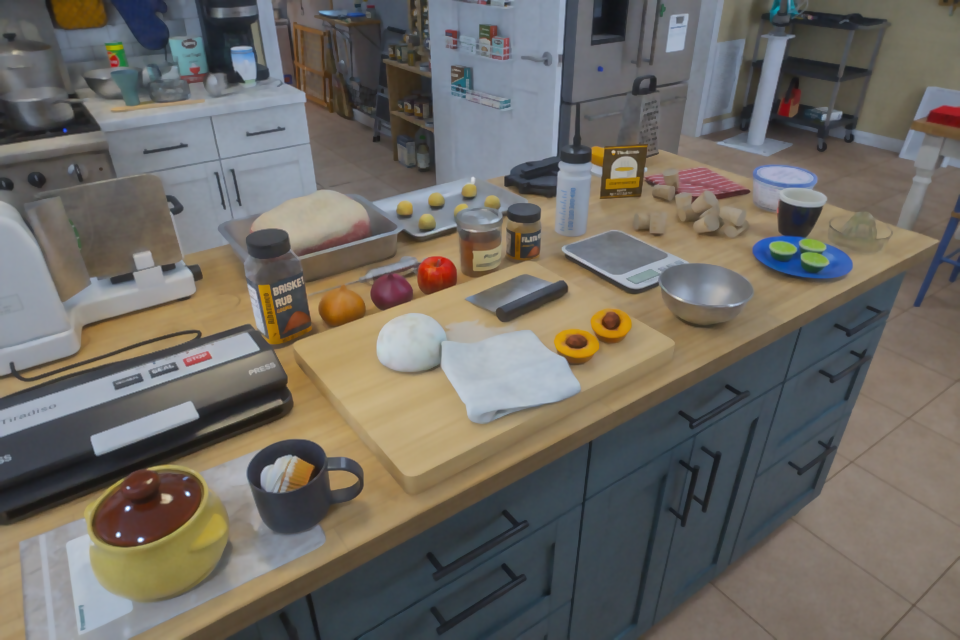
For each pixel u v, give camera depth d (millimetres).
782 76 5375
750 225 1503
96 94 2622
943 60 4477
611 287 1256
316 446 779
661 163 1877
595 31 3342
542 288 1134
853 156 4808
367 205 1446
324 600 800
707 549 1540
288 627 748
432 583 920
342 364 989
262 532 760
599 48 3234
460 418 883
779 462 1544
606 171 1603
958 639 1613
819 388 1506
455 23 3386
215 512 711
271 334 1063
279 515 732
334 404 942
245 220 1382
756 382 1266
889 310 1528
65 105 2216
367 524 770
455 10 3352
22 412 818
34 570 717
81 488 797
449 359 961
